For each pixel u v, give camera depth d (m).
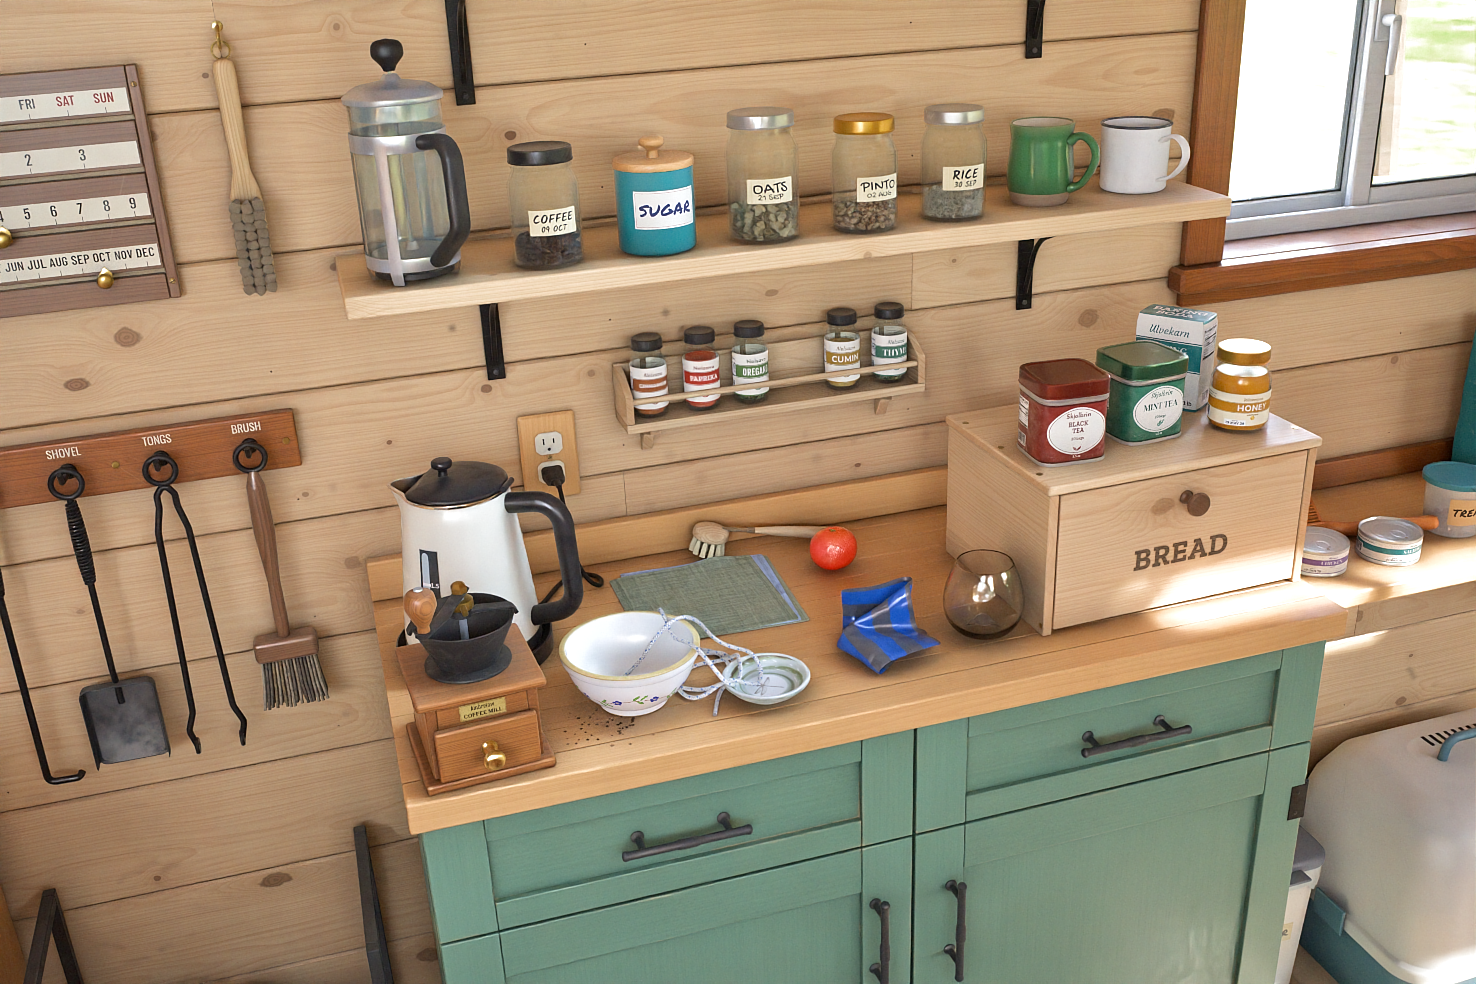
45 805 1.779
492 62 1.603
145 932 1.885
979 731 1.583
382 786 1.910
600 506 1.851
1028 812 1.651
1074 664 1.575
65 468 1.583
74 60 1.476
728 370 1.818
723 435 1.866
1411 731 2.305
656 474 1.857
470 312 1.703
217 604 1.745
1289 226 2.109
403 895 1.985
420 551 1.544
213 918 1.908
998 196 1.773
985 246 1.876
